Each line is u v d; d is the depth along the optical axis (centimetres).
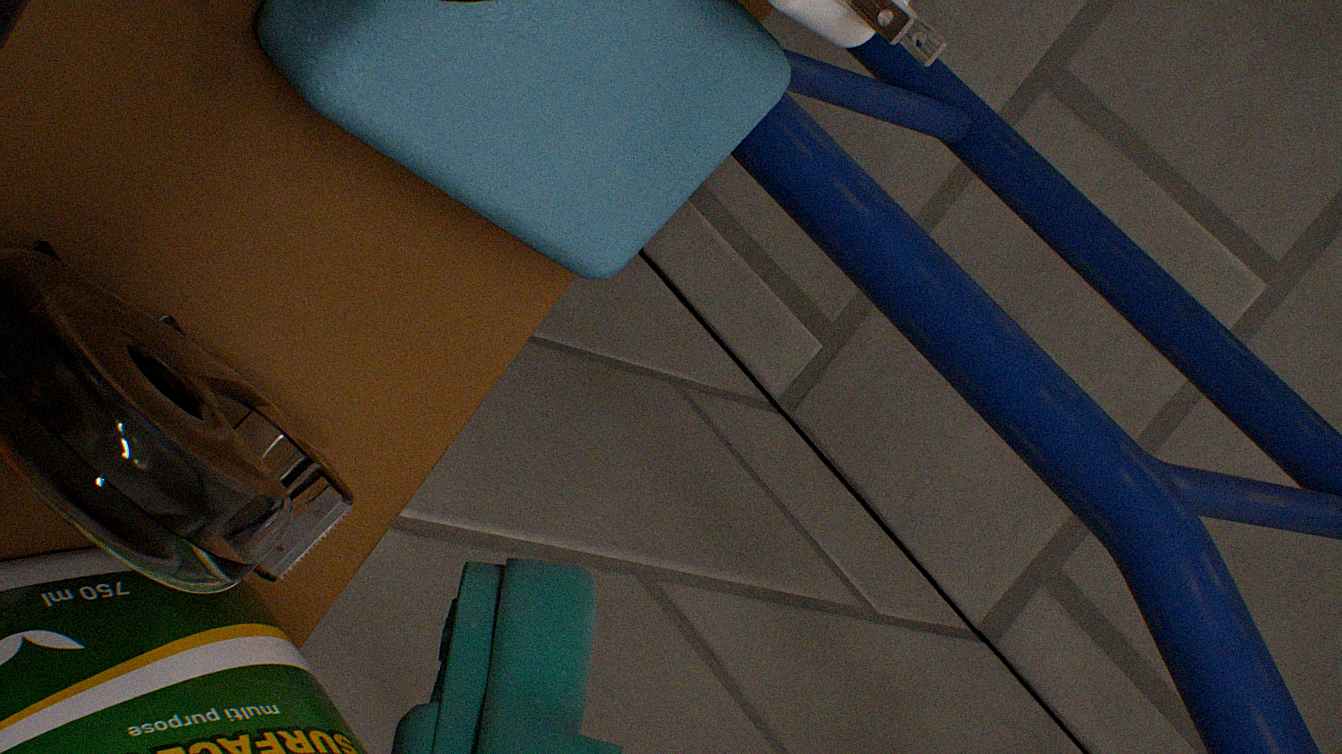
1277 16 150.1
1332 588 142.3
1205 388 109.9
